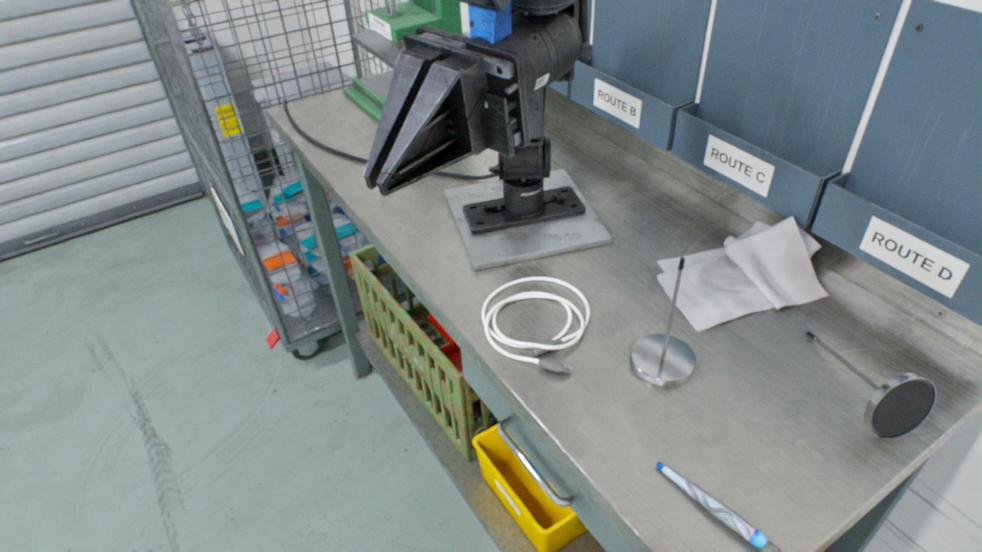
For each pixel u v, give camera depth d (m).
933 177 0.746
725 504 0.633
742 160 0.921
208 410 1.836
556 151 1.196
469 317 0.854
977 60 0.661
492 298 0.882
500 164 0.918
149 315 2.160
